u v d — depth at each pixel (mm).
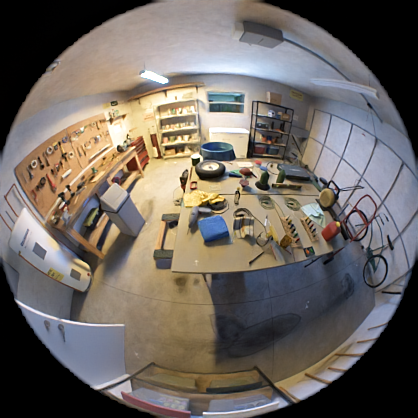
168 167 3260
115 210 1287
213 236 883
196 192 1259
